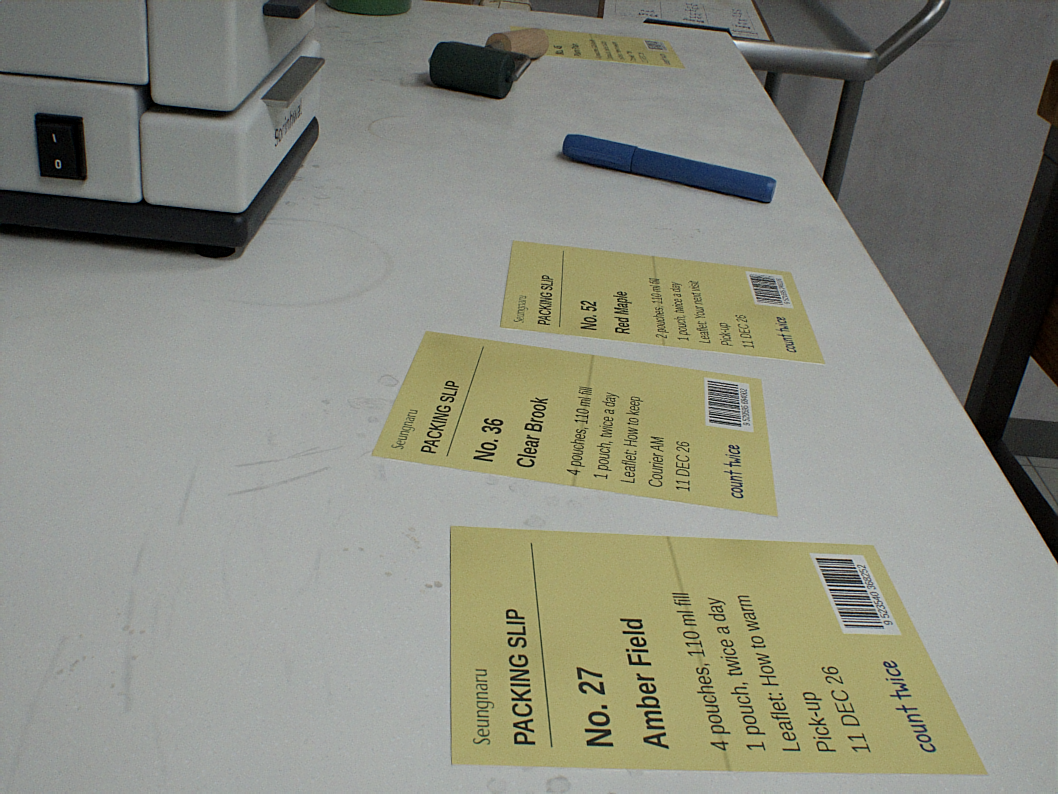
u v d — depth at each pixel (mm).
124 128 526
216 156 530
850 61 1355
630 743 316
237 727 307
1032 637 372
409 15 1073
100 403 440
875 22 1868
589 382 491
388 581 366
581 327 535
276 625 343
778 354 531
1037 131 1950
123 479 399
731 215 687
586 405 474
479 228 630
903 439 476
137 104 524
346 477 414
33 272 532
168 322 502
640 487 425
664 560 389
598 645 349
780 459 453
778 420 479
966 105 1931
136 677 319
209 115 530
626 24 1131
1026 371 2175
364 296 543
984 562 406
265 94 567
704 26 1441
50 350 471
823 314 576
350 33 990
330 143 730
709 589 377
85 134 528
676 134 821
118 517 380
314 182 667
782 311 573
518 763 306
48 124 519
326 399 459
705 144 807
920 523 423
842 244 664
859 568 395
